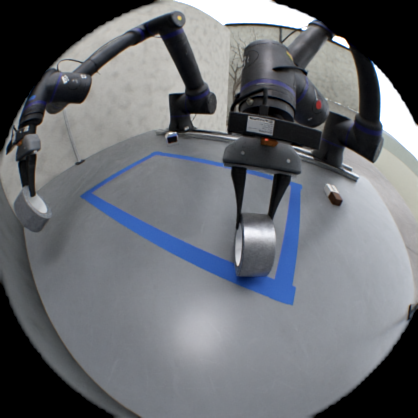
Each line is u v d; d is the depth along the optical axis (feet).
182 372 0.487
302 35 0.606
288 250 1.029
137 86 3.117
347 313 0.634
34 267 0.727
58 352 0.420
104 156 2.557
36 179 1.732
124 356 0.499
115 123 3.144
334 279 0.829
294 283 0.841
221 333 0.646
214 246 1.057
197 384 0.444
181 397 0.380
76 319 0.573
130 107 3.309
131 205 1.374
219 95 7.368
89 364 0.393
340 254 0.979
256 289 0.826
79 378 0.342
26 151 0.456
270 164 0.684
